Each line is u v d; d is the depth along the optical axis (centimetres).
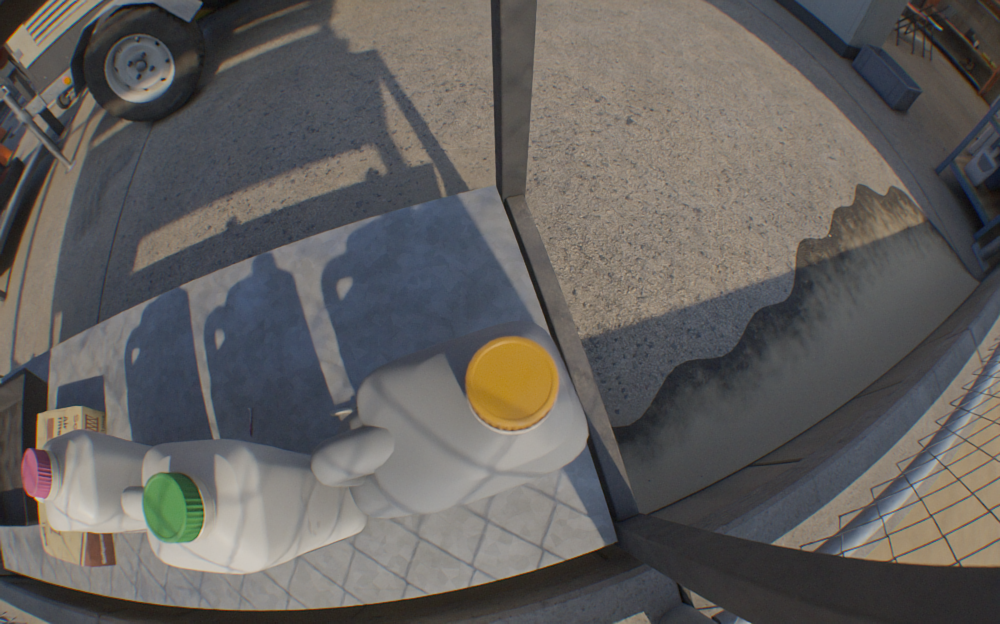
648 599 38.4
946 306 83.8
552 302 54.7
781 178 101.7
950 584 5.1
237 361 50.5
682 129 108.0
